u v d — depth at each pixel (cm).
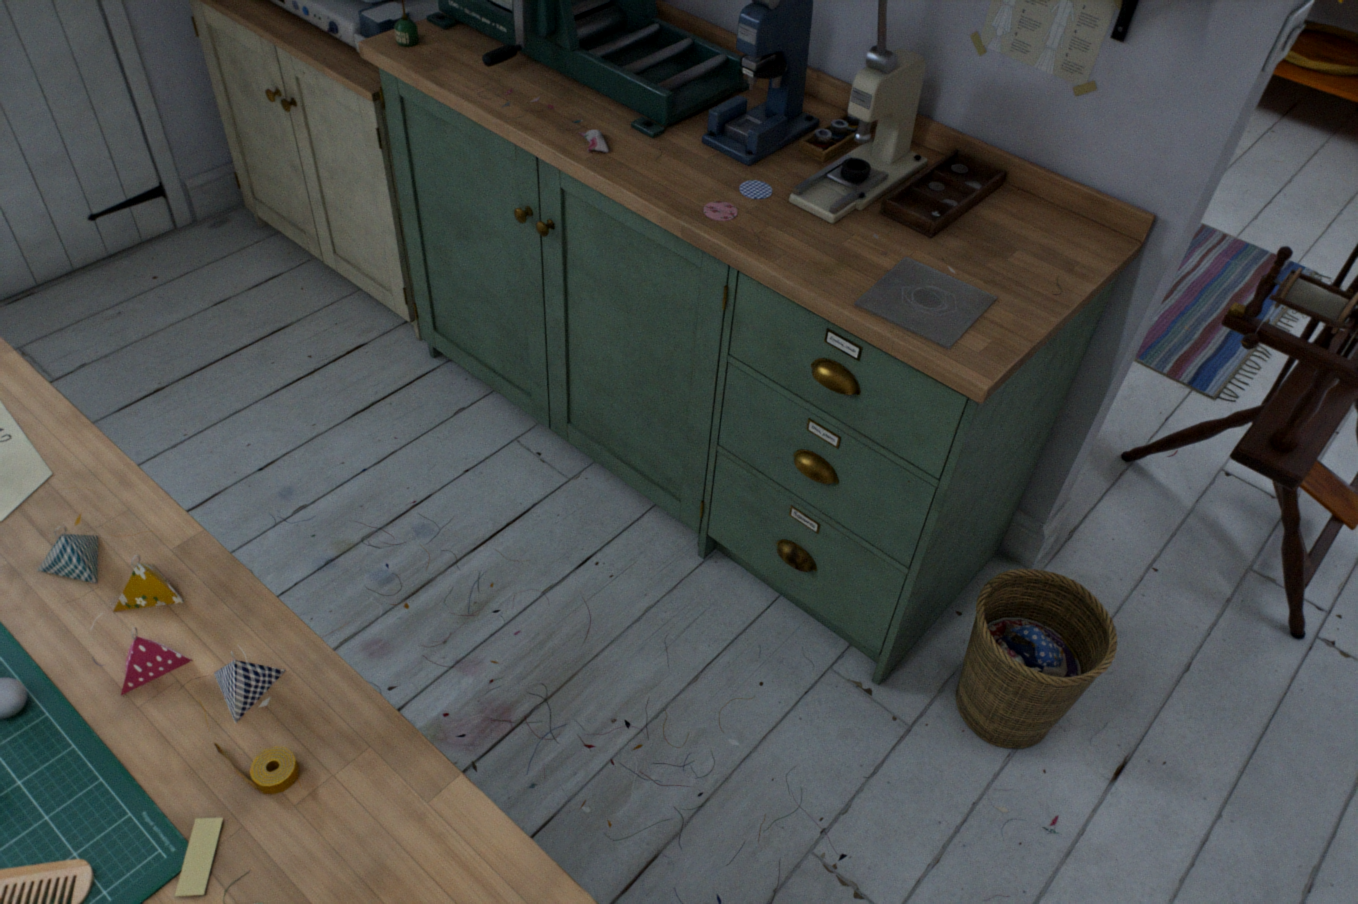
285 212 297.5
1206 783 209.6
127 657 105.3
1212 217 357.9
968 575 234.3
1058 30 179.0
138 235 305.5
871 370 174.1
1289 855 200.4
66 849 94.0
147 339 279.6
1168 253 186.3
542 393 249.3
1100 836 200.3
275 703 105.6
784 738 209.9
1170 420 284.5
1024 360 164.2
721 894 187.7
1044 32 180.7
